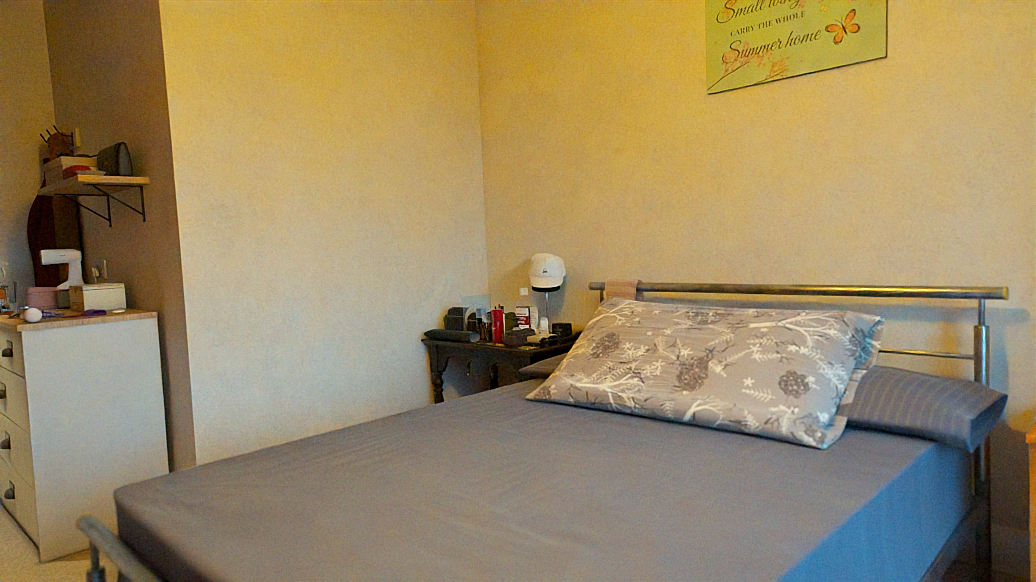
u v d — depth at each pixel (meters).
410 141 3.249
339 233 2.985
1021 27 1.967
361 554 1.194
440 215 3.388
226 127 2.630
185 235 2.530
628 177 2.940
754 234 2.561
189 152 2.536
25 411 2.438
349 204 3.018
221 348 2.631
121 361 2.597
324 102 2.924
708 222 2.690
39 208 3.512
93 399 2.535
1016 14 1.973
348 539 1.258
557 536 1.230
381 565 1.149
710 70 2.616
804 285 2.327
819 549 1.164
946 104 2.104
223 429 2.643
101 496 2.561
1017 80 1.982
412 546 1.216
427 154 3.323
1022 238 2.000
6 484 2.825
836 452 1.630
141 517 1.413
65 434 2.476
